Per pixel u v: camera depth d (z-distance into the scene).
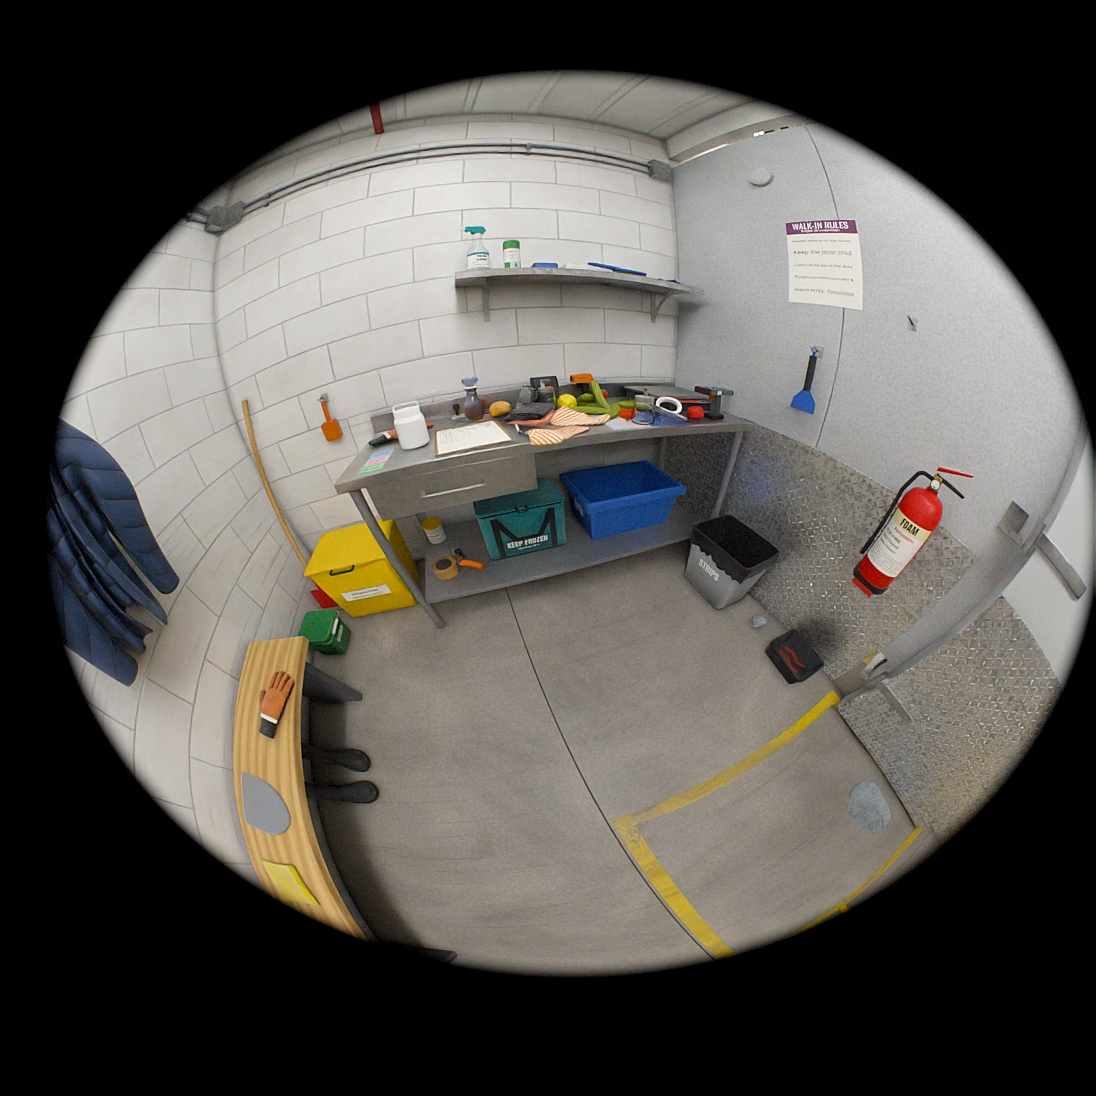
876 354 0.445
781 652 1.019
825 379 0.669
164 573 0.254
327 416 0.922
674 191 0.565
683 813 0.508
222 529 0.634
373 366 0.910
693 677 0.998
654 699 0.935
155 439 0.250
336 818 0.339
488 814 0.529
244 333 0.489
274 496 1.033
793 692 0.845
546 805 0.579
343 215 0.322
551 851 0.406
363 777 0.559
